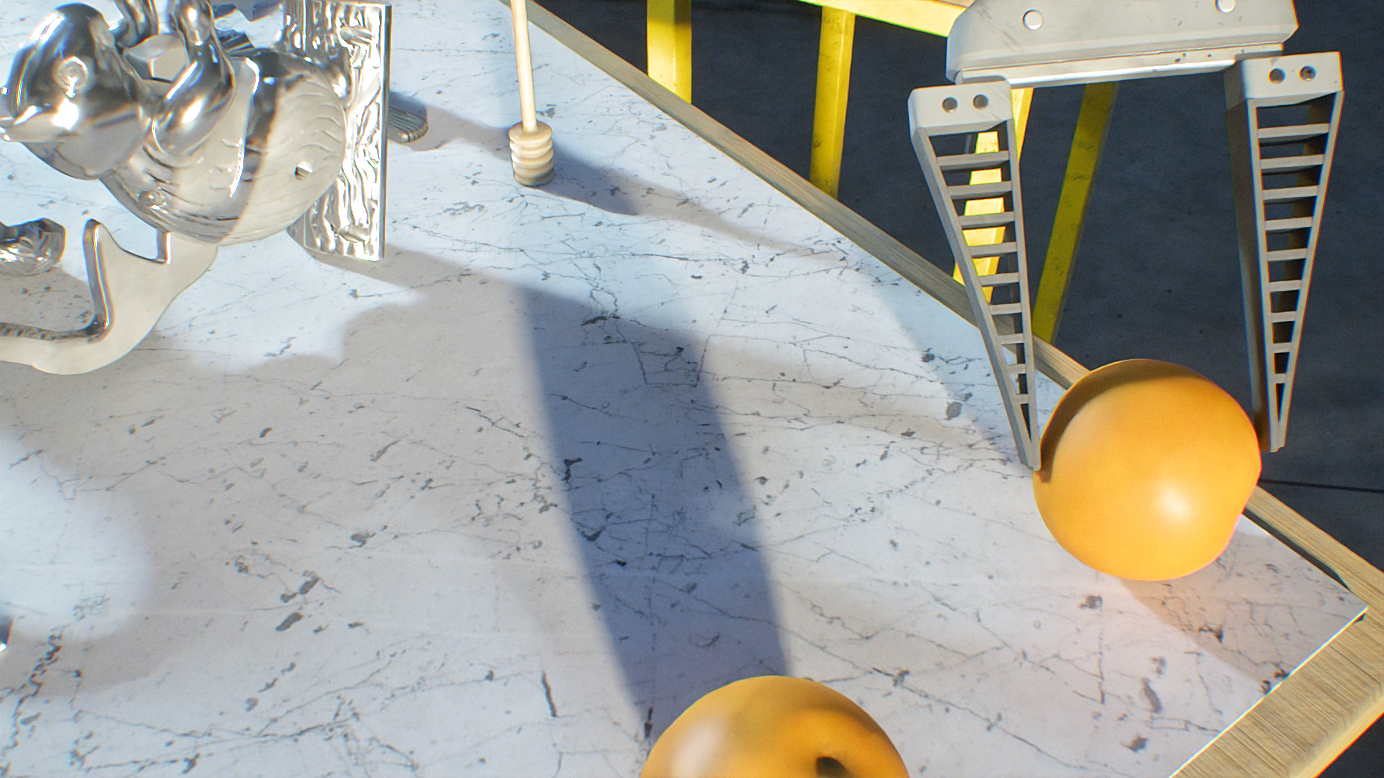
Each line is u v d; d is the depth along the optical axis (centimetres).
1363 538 153.1
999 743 34.6
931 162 36.8
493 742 34.7
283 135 45.8
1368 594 39.0
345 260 52.8
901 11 97.6
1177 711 35.4
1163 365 36.8
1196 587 39.0
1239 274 197.1
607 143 60.5
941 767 34.1
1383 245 204.1
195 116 41.4
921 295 50.9
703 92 244.0
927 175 37.9
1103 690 36.0
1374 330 186.0
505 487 42.4
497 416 45.2
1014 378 46.9
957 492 42.2
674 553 40.1
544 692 36.0
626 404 45.7
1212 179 219.8
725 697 28.7
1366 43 265.9
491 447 43.9
